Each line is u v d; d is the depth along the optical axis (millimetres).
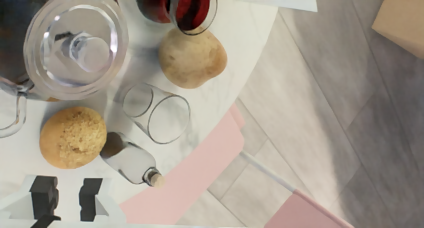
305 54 2130
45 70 457
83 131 610
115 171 709
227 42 753
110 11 477
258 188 2259
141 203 1169
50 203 283
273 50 1998
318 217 1215
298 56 2106
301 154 2373
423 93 2917
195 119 769
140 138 716
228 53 763
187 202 1265
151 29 662
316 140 2409
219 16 726
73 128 603
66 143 603
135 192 746
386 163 2941
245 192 2211
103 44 457
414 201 3389
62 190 665
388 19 2311
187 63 648
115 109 672
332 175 2614
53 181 284
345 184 2731
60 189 663
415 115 2953
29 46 441
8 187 615
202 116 776
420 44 2208
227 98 796
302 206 1236
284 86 2119
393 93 2704
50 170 643
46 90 466
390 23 2302
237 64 783
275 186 2335
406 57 2654
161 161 756
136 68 669
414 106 2905
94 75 487
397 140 2924
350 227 1188
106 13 475
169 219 1246
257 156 2174
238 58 779
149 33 662
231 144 1290
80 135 609
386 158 2919
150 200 1184
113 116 674
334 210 2758
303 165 2416
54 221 242
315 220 1213
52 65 457
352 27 2267
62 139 601
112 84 655
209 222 2131
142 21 649
